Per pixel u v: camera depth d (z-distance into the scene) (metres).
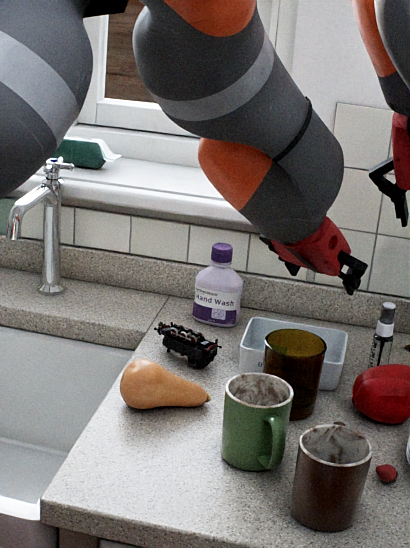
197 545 0.902
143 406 1.100
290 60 1.450
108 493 0.951
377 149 1.306
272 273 1.420
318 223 1.079
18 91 0.590
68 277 1.499
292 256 1.186
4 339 1.380
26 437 1.440
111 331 1.349
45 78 0.603
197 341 1.224
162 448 1.044
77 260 1.483
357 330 1.396
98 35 1.533
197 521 0.917
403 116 1.037
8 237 1.241
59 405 1.401
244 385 1.045
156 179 1.468
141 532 0.913
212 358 1.233
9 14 0.597
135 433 1.070
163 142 1.556
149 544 0.917
